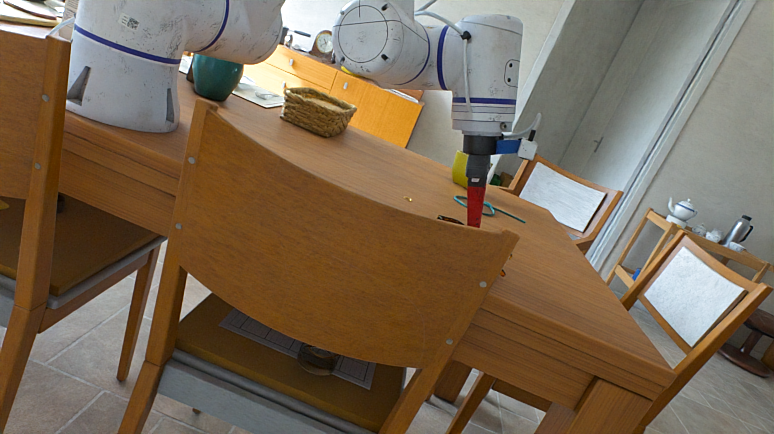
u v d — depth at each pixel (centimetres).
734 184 363.3
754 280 334.7
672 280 146.1
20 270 77.0
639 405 76.6
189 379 81.4
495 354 78.8
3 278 84.8
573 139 605.3
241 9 89.9
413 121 333.0
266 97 147.3
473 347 78.9
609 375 75.9
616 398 76.8
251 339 92.4
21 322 80.3
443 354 70.4
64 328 141.6
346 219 61.1
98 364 134.6
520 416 190.8
